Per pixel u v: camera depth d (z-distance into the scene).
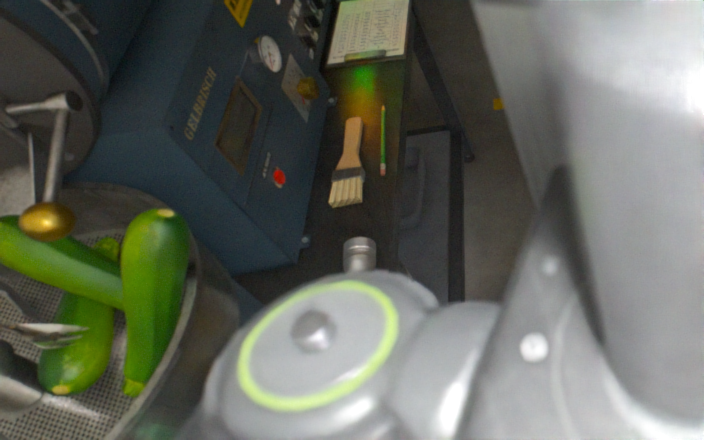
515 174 1.745
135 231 0.551
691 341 0.135
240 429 0.223
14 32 0.545
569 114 0.095
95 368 0.594
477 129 1.855
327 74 1.184
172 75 0.726
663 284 0.117
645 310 0.130
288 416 0.224
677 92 0.076
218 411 0.234
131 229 0.554
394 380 0.232
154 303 0.576
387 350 0.244
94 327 0.614
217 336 0.617
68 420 0.593
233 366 0.239
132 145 0.684
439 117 1.888
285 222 0.905
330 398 0.228
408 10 1.305
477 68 2.029
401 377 0.233
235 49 0.850
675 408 0.175
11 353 0.575
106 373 0.622
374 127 1.096
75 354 0.585
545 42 0.089
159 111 0.688
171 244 0.565
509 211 1.663
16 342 0.643
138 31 0.778
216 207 0.787
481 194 1.700
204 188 0.757
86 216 0.708
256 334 0.246
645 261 0.113
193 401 0.581
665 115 0.079
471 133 1.845
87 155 0.666
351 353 0.239
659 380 0.161
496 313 0.264
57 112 0.589
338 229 0.958
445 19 2.195
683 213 0.096
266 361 0.235
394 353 0.244
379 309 0.255
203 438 0.225
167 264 0.568
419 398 0.227
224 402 0.230
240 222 0.818
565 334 0.225
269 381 0.229
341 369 0.233
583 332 0.225
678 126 0.080
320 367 0.233
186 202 0.769
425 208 1.493
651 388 0.170
